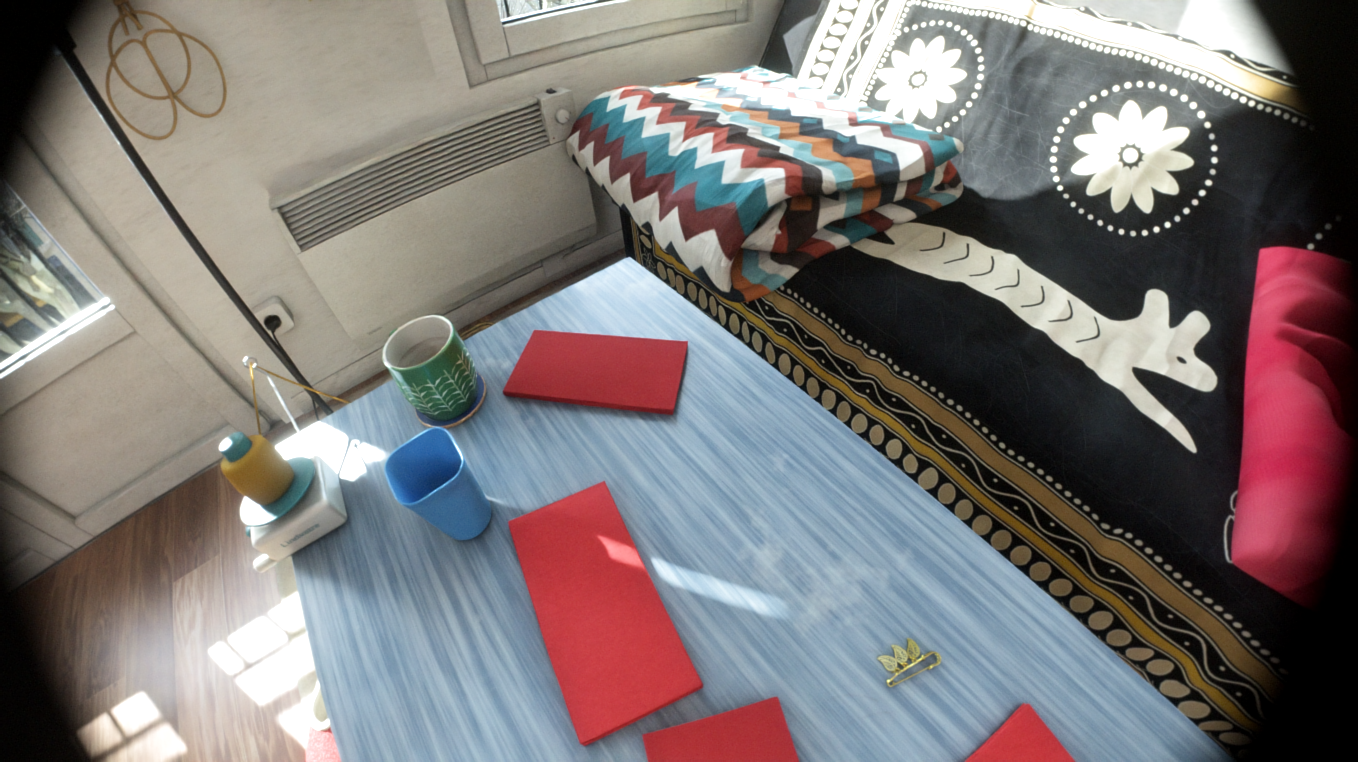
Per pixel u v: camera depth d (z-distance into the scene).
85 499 0.861
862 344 0.736
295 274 0.960
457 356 0.477
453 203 1.038
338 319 1.010
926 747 0.282
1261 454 0.386
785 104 0.954
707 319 0.601
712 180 0.730
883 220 0.805
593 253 1.478
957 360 0.612
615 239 1.499
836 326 0.768
